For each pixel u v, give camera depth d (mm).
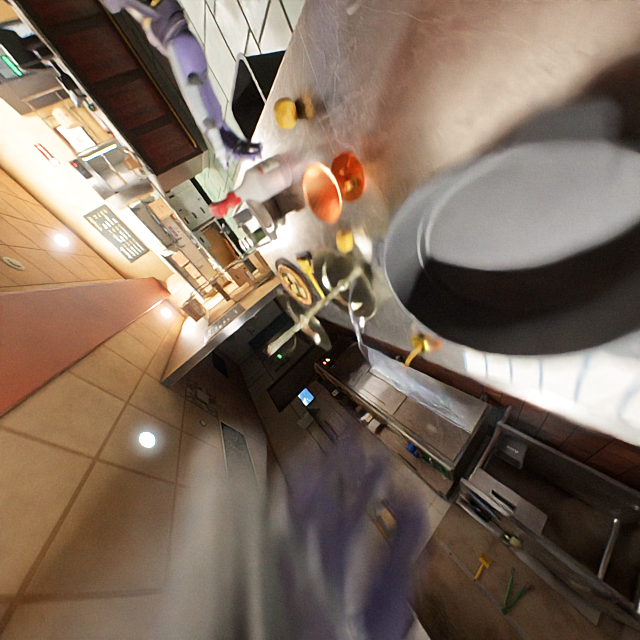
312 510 59
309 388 4107
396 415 1994
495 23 152
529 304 283
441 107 215
